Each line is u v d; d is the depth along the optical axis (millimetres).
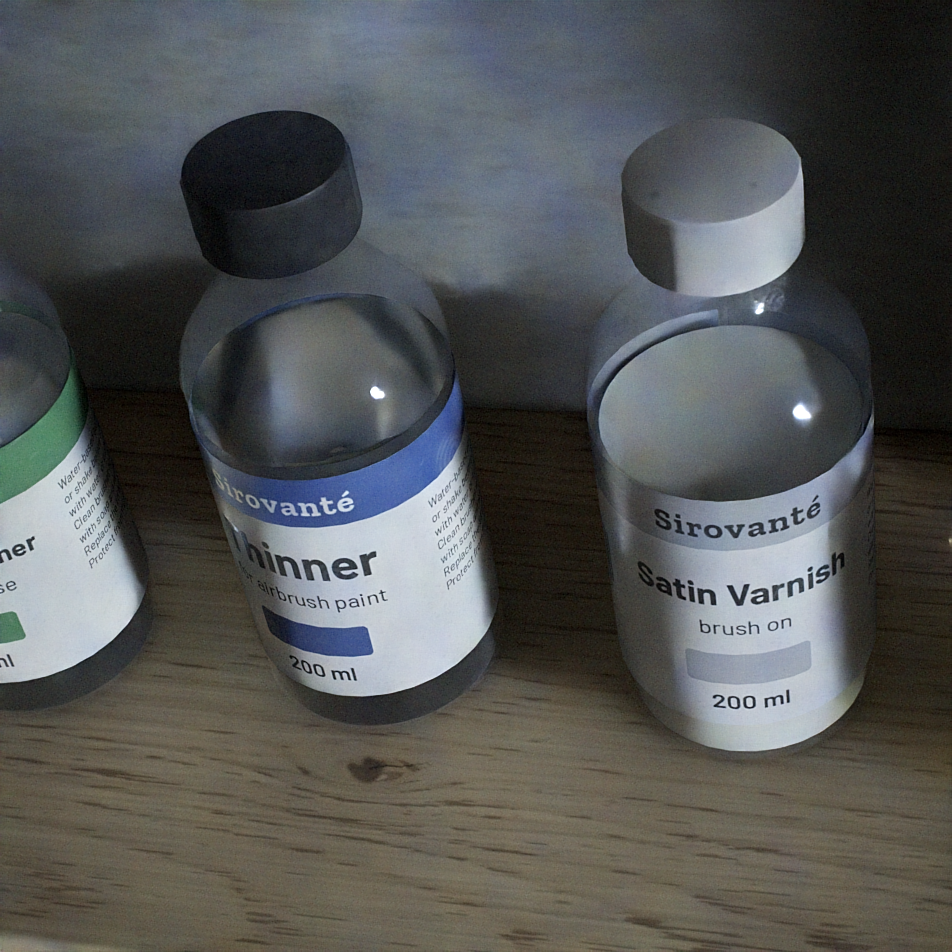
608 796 442
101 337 552
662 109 461
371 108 479
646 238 367
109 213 520
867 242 474
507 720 460
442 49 463
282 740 465
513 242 497
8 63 493
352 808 449
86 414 449
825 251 479
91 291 540
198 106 489
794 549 397
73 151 508
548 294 506
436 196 493
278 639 450
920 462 498
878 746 441
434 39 461
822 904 416
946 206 462
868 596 427
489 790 447
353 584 427
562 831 437
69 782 466
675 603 411
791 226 365
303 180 380
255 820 451
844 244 476
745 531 392
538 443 522
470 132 477
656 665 431
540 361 523
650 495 393
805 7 435
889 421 511
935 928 408
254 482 411
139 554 481
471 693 467
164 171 506
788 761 442
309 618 437
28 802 463
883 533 484
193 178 386
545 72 461
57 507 444
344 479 407
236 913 434
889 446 504
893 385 503
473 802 446
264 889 438
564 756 451
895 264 477
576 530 498
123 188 513
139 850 449
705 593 405
